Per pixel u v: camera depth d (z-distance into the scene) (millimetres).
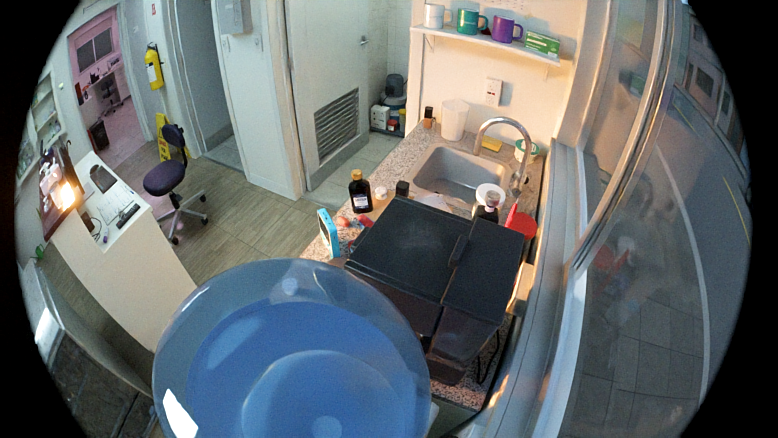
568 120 985
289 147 2080
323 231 832
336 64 2087
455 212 996
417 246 490
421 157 1208
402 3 2512
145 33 1997
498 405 440
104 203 1208
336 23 1883
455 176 1324
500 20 901
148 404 1047
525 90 1136
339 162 2639
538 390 452
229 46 1695
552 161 961
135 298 1206
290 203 2355
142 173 2696
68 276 1637
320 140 2479
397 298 451
